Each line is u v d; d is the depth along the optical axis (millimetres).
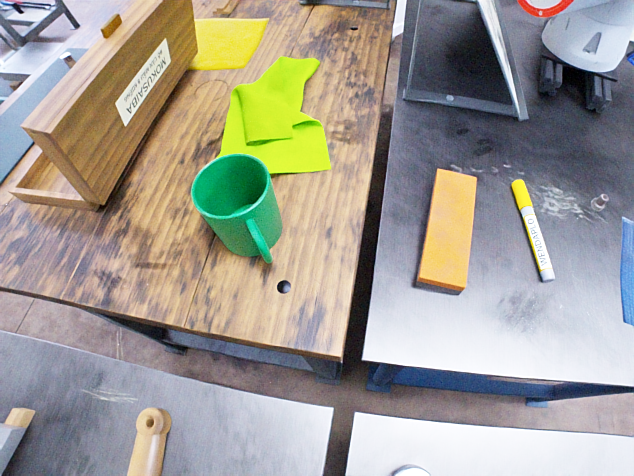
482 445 313
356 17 631
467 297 365
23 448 287
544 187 436
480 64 562
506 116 499
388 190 430
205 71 550
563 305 360
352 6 652
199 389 319
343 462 972
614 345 337
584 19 467
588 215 417
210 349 974
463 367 331
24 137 480
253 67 552
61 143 292
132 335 1142
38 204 422
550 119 501
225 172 355
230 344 979
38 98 525
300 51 572
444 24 625
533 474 298
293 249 391
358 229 404
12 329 1138
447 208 388
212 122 489
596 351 335
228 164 348
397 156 456
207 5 668
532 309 358
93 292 364
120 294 363
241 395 318
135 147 434
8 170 447
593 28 465
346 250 391
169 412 307
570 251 392
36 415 300
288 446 297
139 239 397
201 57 569
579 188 437
